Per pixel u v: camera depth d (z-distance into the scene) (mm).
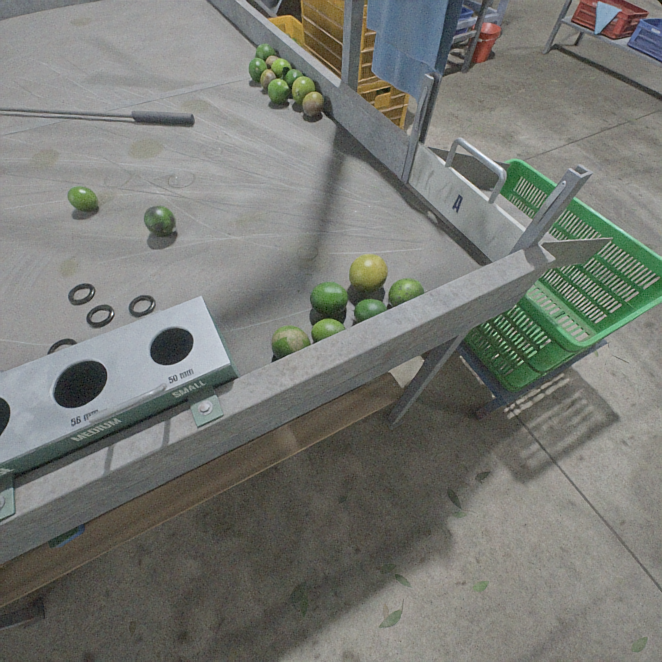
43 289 527
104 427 330
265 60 903
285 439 900
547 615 861
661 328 1314
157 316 377
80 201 591
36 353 468
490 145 1980
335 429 914
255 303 512
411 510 989
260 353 468
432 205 629
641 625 846
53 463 326
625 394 1173
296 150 723
